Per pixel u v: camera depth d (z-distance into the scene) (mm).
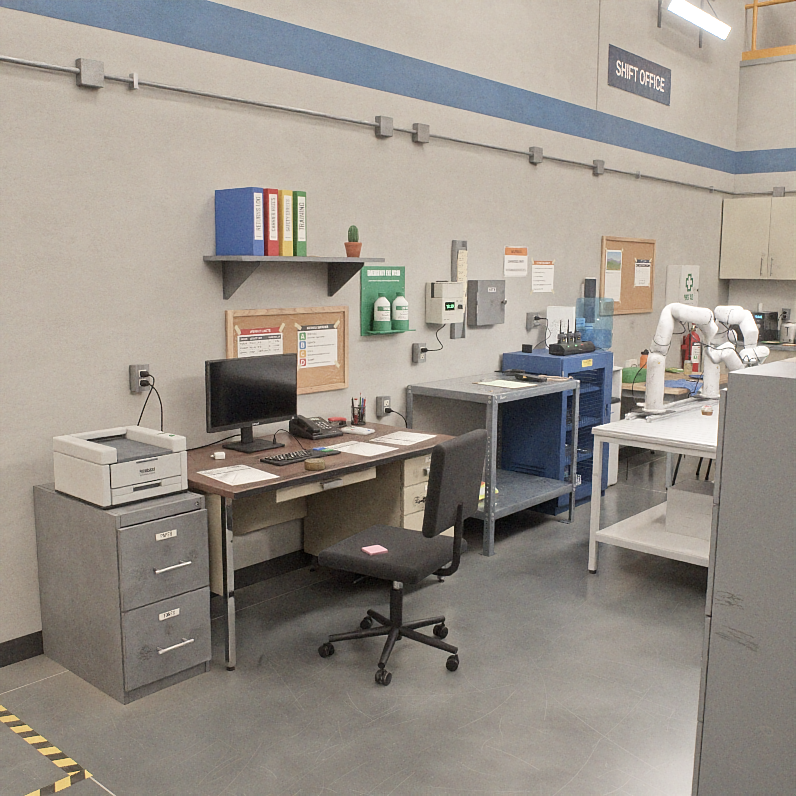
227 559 3334
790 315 8296
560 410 5496
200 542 3282
